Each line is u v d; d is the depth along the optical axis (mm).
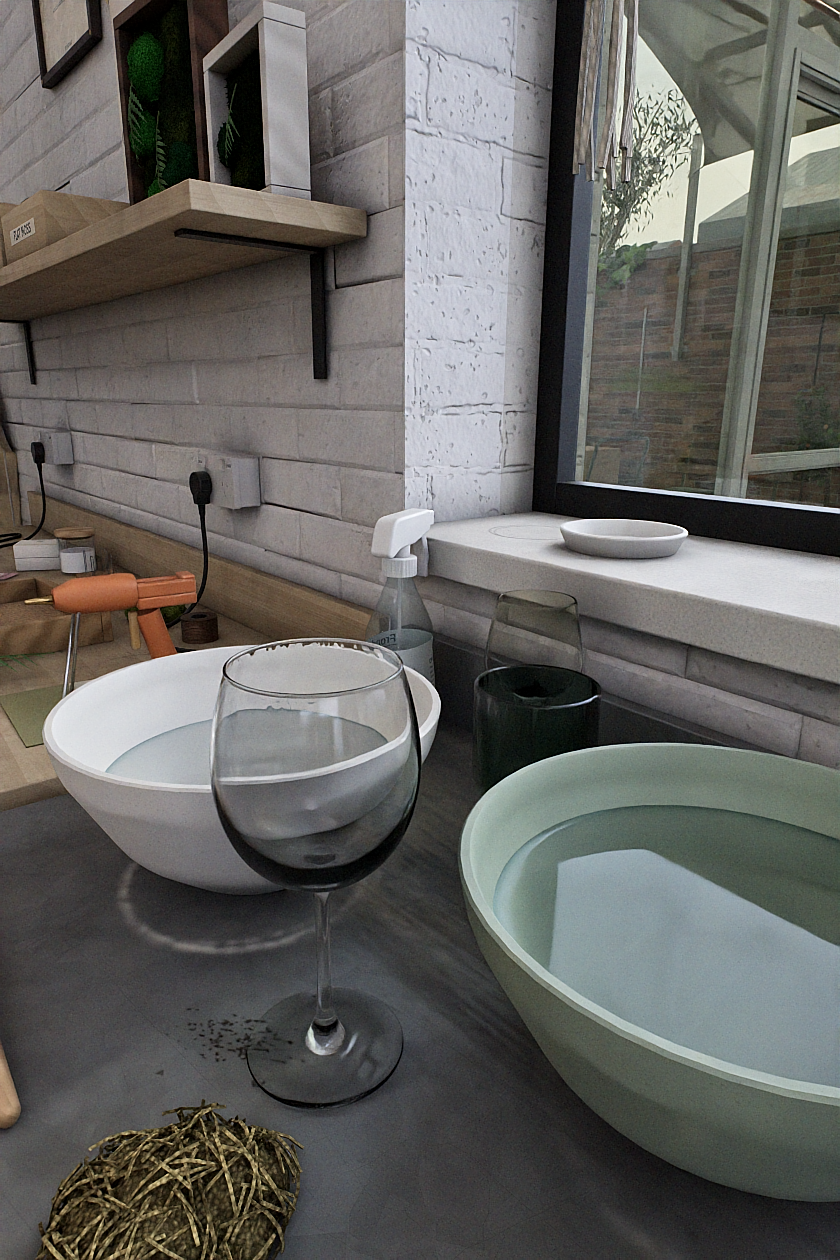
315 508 1051
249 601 1201
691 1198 356
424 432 895
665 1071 278
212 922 538
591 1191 359
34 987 479
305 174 828
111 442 1621
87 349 1638
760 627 559
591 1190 359
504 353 942
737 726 620
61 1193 327
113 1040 440
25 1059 428
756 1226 345
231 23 1006
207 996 472
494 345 929
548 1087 412
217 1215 319
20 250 1214
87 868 599
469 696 834
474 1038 443
